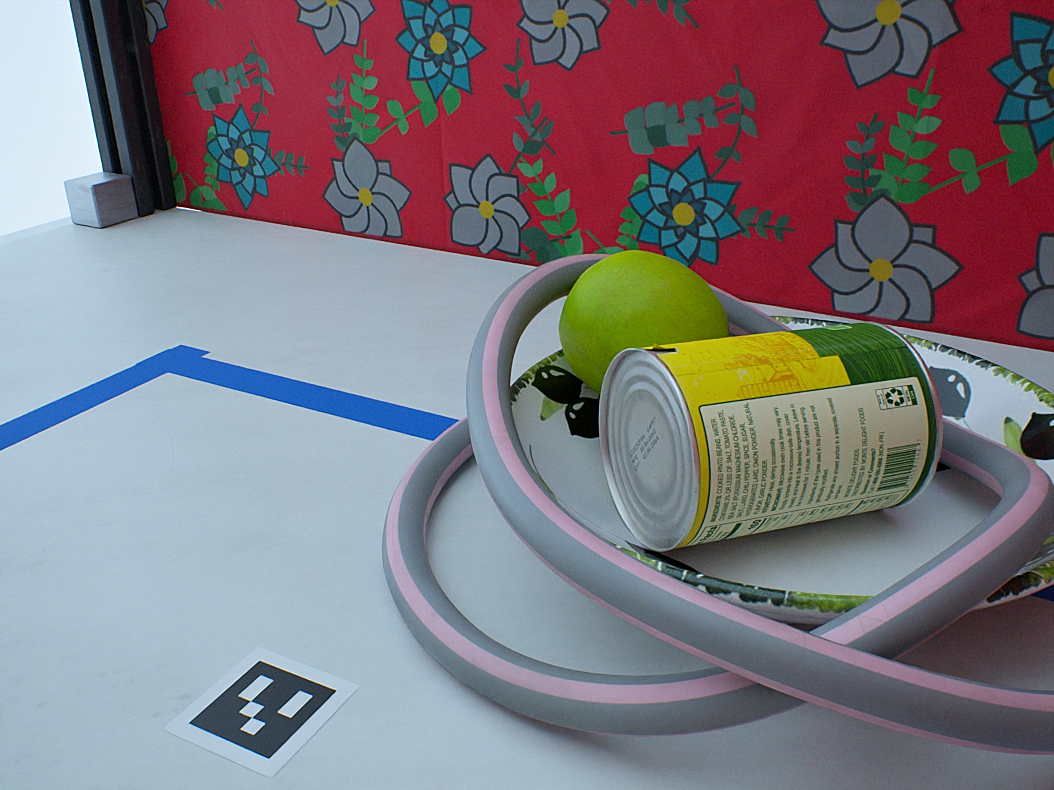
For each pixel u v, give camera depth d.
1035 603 0.354
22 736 0.302
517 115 0.668
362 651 0.335
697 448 0.324
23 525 0.409
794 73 0.569
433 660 0.331
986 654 0.330
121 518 0.413
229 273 0.702
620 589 0.270
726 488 0.331
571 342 0.411
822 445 0.341
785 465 0.337
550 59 0.641
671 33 0.595
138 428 0.487
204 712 0.310
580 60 0.631
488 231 0.716
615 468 0.389
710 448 0.326
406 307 0.635
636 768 0.288
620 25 0.609
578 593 0.363
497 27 0.651
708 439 0.326
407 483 0.403
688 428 0.325
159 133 0.837
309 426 0.486
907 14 0.528
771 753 0.292
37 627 0.349
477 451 0.339
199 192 0.849
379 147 0.736
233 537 0.399
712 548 0.372
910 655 0.330
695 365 0.340
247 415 0.498
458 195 0.717
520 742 0.297
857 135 0.564
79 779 0.287
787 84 0.573
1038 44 0.504
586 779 0.284
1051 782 0.281
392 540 0.368
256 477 0.442
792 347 0.357
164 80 0.819
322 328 0.604
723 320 0.406
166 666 0.330
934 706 0.247
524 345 0.575
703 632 0.257
